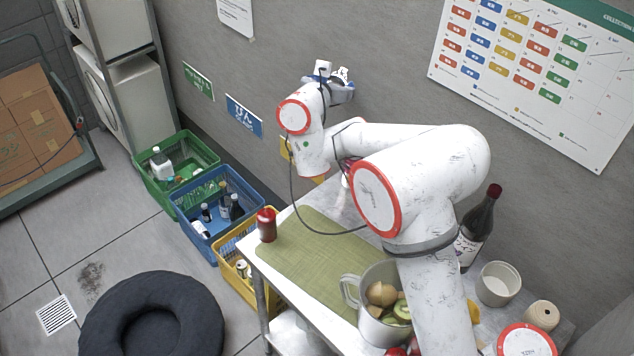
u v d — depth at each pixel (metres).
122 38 1.809
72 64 2.266
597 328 0.897
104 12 1.682
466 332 0.627
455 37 0.855
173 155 2.463
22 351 1.632
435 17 0.868
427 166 0.563
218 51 1.648
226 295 1.876
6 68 2.005
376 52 1.045
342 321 0.985
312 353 1.491
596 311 0.919
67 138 2.277
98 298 1.830
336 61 1.172
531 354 0.708
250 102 1.664
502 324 0.985
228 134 1.984
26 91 2.076
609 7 0.608
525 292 1.045
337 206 1.221
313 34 1.184
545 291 1.014
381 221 0.590
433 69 0.938
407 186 0.545
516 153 0.889
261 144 1.779
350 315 0.993
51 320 1.739
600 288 0.882
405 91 1.040
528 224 0.957
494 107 0.870
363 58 1.089
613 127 0.699
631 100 0.652
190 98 2.116
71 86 2.339
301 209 1.206
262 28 1.351
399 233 0.574
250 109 1.694
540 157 0.848
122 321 1.618
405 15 0.922
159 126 2.240
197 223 2.058
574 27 0.667
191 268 1.962
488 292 0.984
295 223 1.172
